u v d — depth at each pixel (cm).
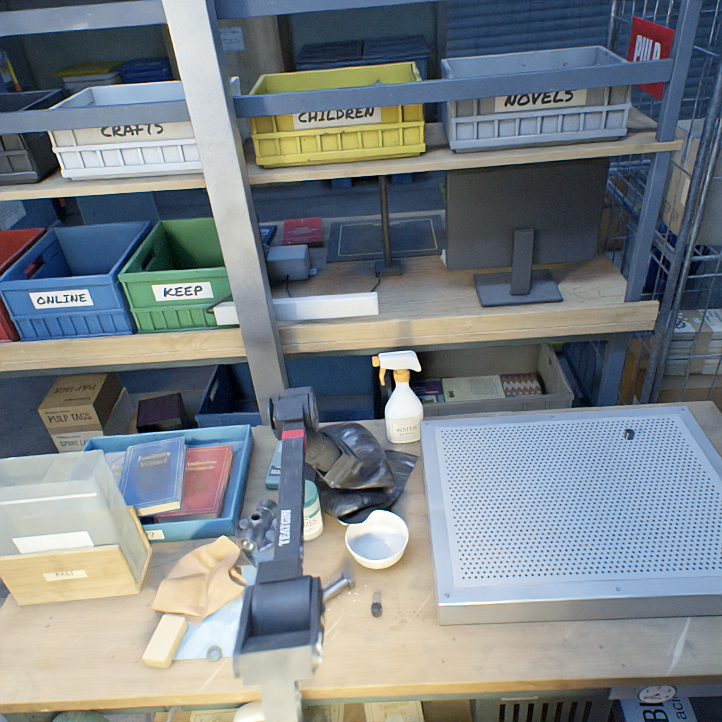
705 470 114.8
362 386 244.1
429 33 511.1
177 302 161.0
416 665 94.7
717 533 103.3
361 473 120.6
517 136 135.9
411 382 234.1
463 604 96.3
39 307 161.6
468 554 103.2
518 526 107.2
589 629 97.6
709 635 95.6
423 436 128.1
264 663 59.6
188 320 164.1
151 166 139.0
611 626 97.7
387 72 152.2
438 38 503.9
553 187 154.7
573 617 98.2
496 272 184.8
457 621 98.9
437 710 148.8
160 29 508.8
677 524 105.3
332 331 158.3
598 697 130.0
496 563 101.4
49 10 119.6
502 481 115.9
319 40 513.5
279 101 128.9
